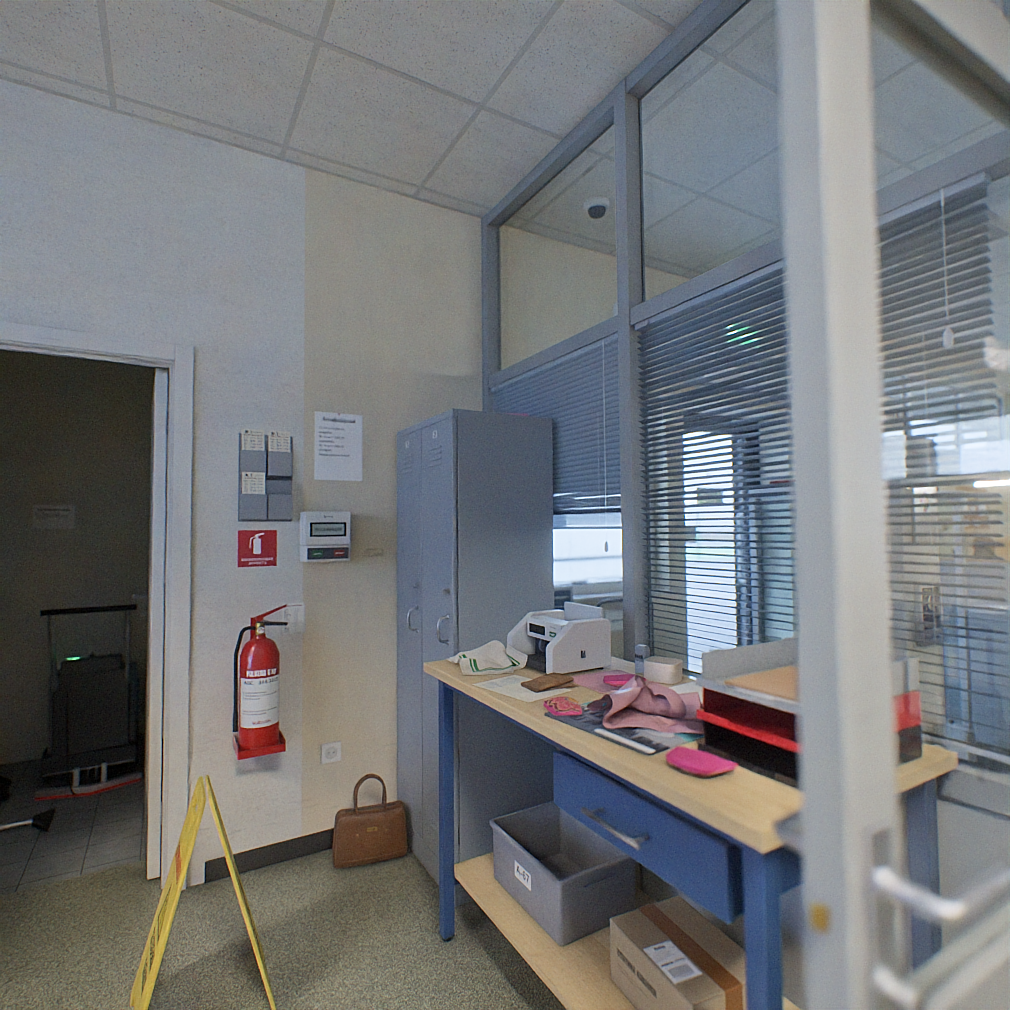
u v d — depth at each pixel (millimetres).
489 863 1981
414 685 2455
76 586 3637
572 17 1826
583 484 2277
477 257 2978
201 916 2057
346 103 2185
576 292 3287
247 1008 1658
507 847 1823
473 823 2144
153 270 2257
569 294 3262
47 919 2048
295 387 2504
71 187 2138
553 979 1469
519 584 2284
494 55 1970
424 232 2836
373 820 2373
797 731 1093
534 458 2344
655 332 1958
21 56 1957
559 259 3238
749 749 1178
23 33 1867
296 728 2448
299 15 1810
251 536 2391
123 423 3796
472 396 2930
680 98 2174
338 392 2595
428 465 2358
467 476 2191
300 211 2545
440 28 1862
